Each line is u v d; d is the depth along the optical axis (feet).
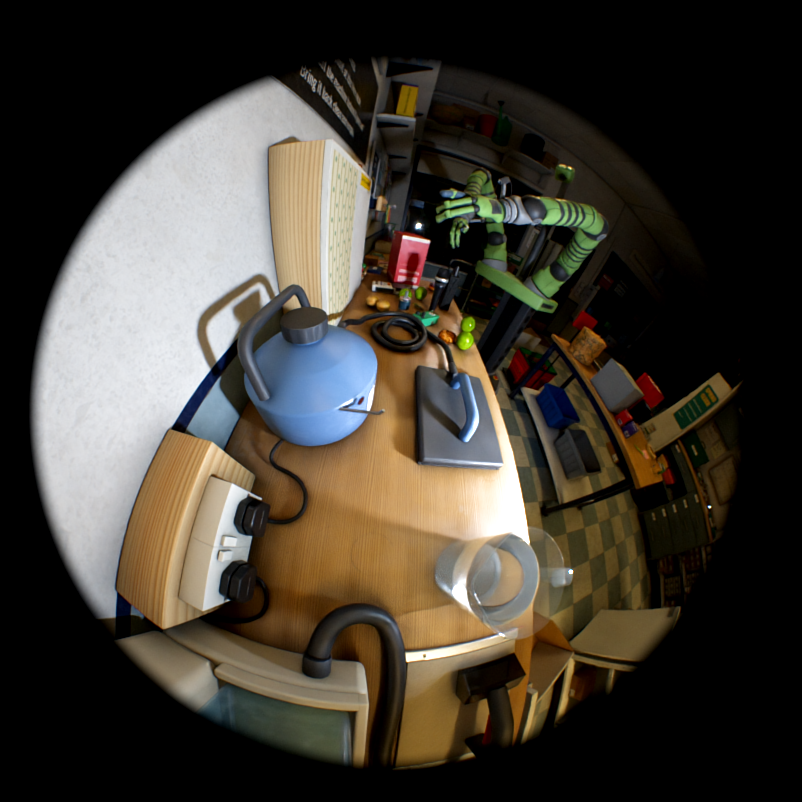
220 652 0.248
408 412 1.328
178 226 0.306
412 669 0.448
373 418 1.255
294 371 0.786
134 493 0.347
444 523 0.932
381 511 0.930
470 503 1.015
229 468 0.673
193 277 0.496
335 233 1.056
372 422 1.236
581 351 3.332
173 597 0.249
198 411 0.723
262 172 0.507
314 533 0.810
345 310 2.043
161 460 0.462
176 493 0.424
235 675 0.180
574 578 2.681
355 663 0.424
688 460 2.067
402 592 0.704
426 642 0.553
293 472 0.966
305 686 0.248
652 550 2.467
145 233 0.198
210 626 0.358
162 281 0.360
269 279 1.071
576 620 1.976
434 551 0.840
